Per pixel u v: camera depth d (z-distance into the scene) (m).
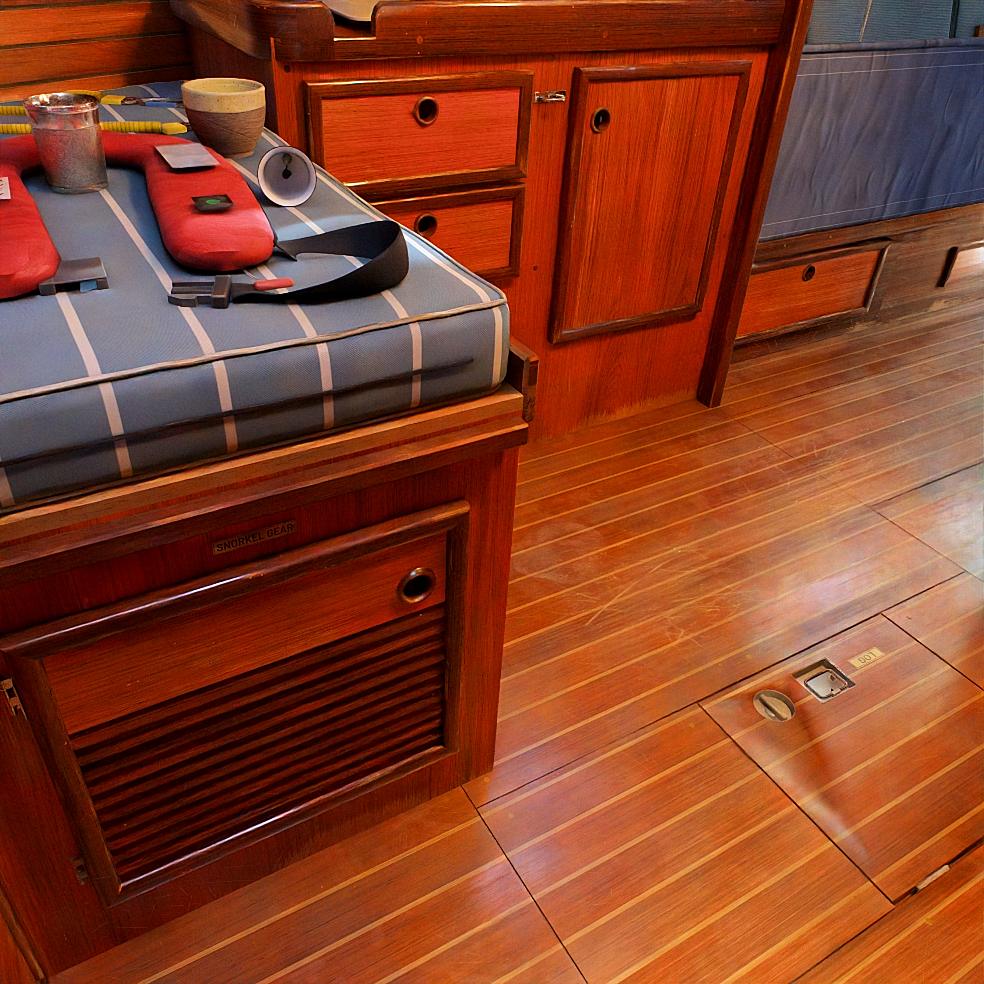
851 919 1.016
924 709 1.292
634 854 1.072
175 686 0.780
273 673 0.836
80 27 1.413
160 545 0.710
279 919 0.983
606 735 1.222
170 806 0.859
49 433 0.618
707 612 1.444
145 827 0.859
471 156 1.415
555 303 1.670
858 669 1.353
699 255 1.805
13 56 1.337
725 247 1.851
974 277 2.588
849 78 1.887
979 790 1.176
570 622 1.408
